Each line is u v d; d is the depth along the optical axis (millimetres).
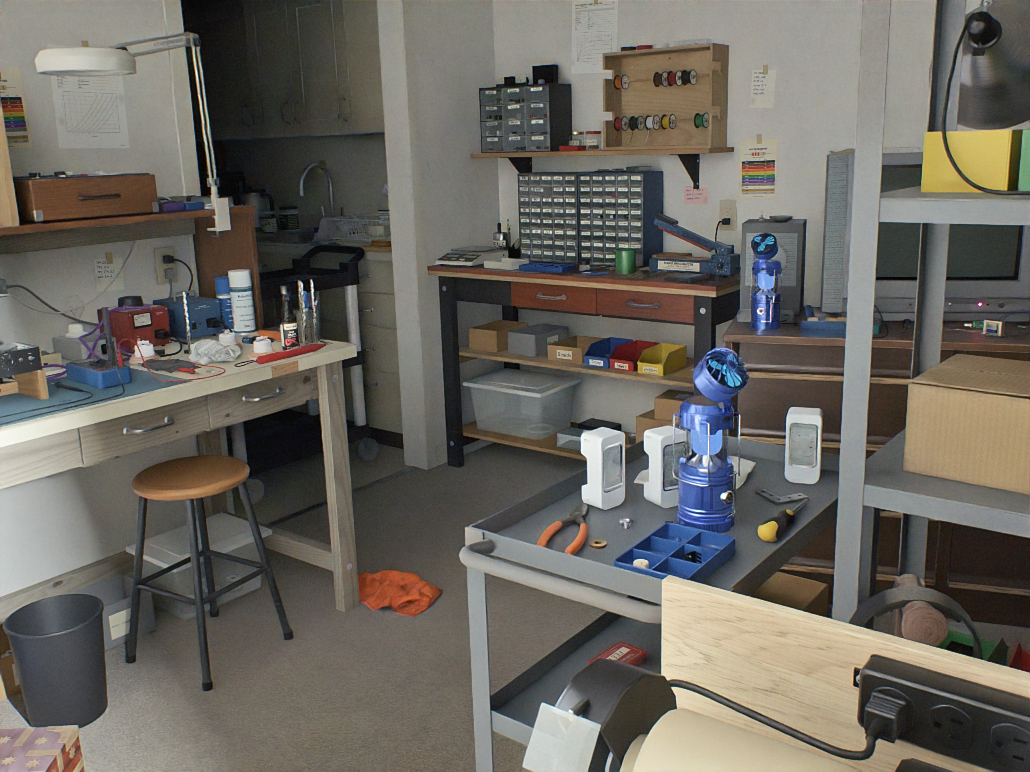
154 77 2931
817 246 3476
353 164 4954
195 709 2407
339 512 2820
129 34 2853
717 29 3538
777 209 3539
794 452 1621
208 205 2829
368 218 4939
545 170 4123
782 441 2742
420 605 2899
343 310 4371
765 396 2749
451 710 2369
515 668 2549
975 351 2544
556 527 1455
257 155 5395
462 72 4015
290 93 4660
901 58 3179
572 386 4269
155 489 2445
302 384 2701
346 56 4388
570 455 3804
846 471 1317
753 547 1385
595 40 3850
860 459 1302
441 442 4188
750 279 2993
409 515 3625
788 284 2958
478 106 4120
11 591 2770
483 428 4176
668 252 3801
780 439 2744
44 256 2732
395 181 3898
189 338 2615
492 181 4252
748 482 1645
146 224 2933
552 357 3835
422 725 2311
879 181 1214
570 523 1484
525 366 4408
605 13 3799
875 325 2657
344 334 4400
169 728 2331
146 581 2619
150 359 2538
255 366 2504
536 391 3916
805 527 1384
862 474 1304
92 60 2116
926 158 1289
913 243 2760
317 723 2332
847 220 2769
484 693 1460
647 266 3750
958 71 1447
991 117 1503
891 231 2764
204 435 3154
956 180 1273
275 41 4662
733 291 3316
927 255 1527
